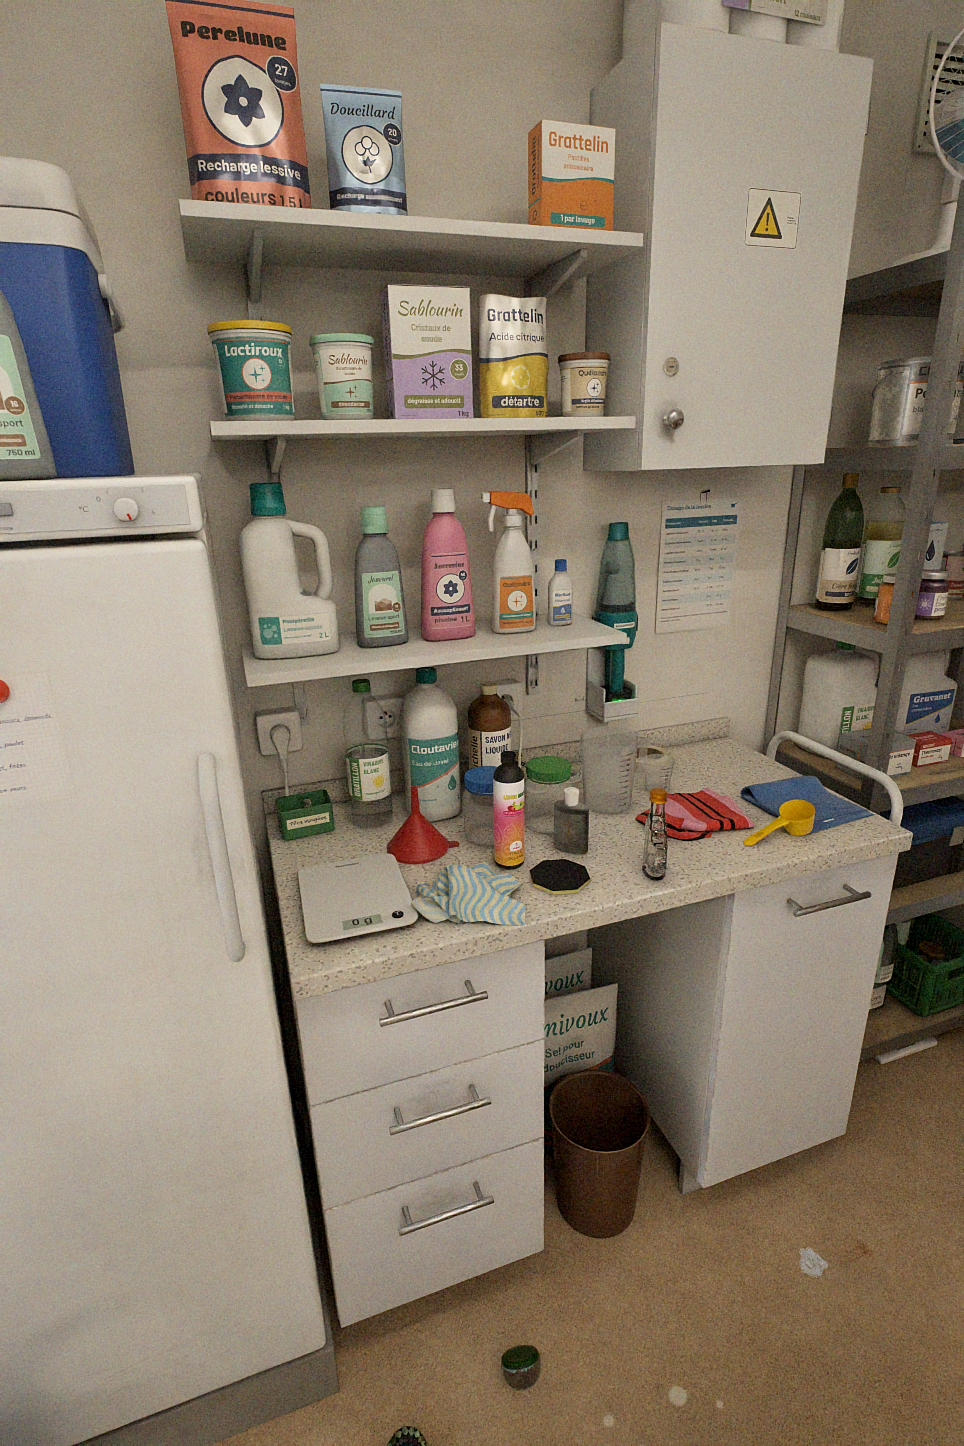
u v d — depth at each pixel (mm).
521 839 1263
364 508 1254
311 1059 1097
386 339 1191
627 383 1311
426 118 1230
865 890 1397
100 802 819
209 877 889
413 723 1380
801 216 1259
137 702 798
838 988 1465
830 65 1195
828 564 1677
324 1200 1193
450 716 1394
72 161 1098
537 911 1156
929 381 1336
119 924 870
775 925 1344
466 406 1230
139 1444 1178
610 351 1350
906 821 1773
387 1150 1204
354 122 1076
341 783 1537
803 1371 1308
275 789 1501
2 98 1051
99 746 800
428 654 1272
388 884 1210
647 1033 1666
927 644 1507
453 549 1309
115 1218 998
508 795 1224
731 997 1367
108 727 797
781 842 1339
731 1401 1270
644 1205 1606
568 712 1687
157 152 1128
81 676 772
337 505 1377
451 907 1125
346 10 1149
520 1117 1282
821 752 1686
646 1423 1245
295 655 1266
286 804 1446
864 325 1625
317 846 1373
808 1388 1284
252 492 1189
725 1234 1541
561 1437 1230
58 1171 947
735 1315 1396
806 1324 1379
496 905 1150
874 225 1558
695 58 1124
